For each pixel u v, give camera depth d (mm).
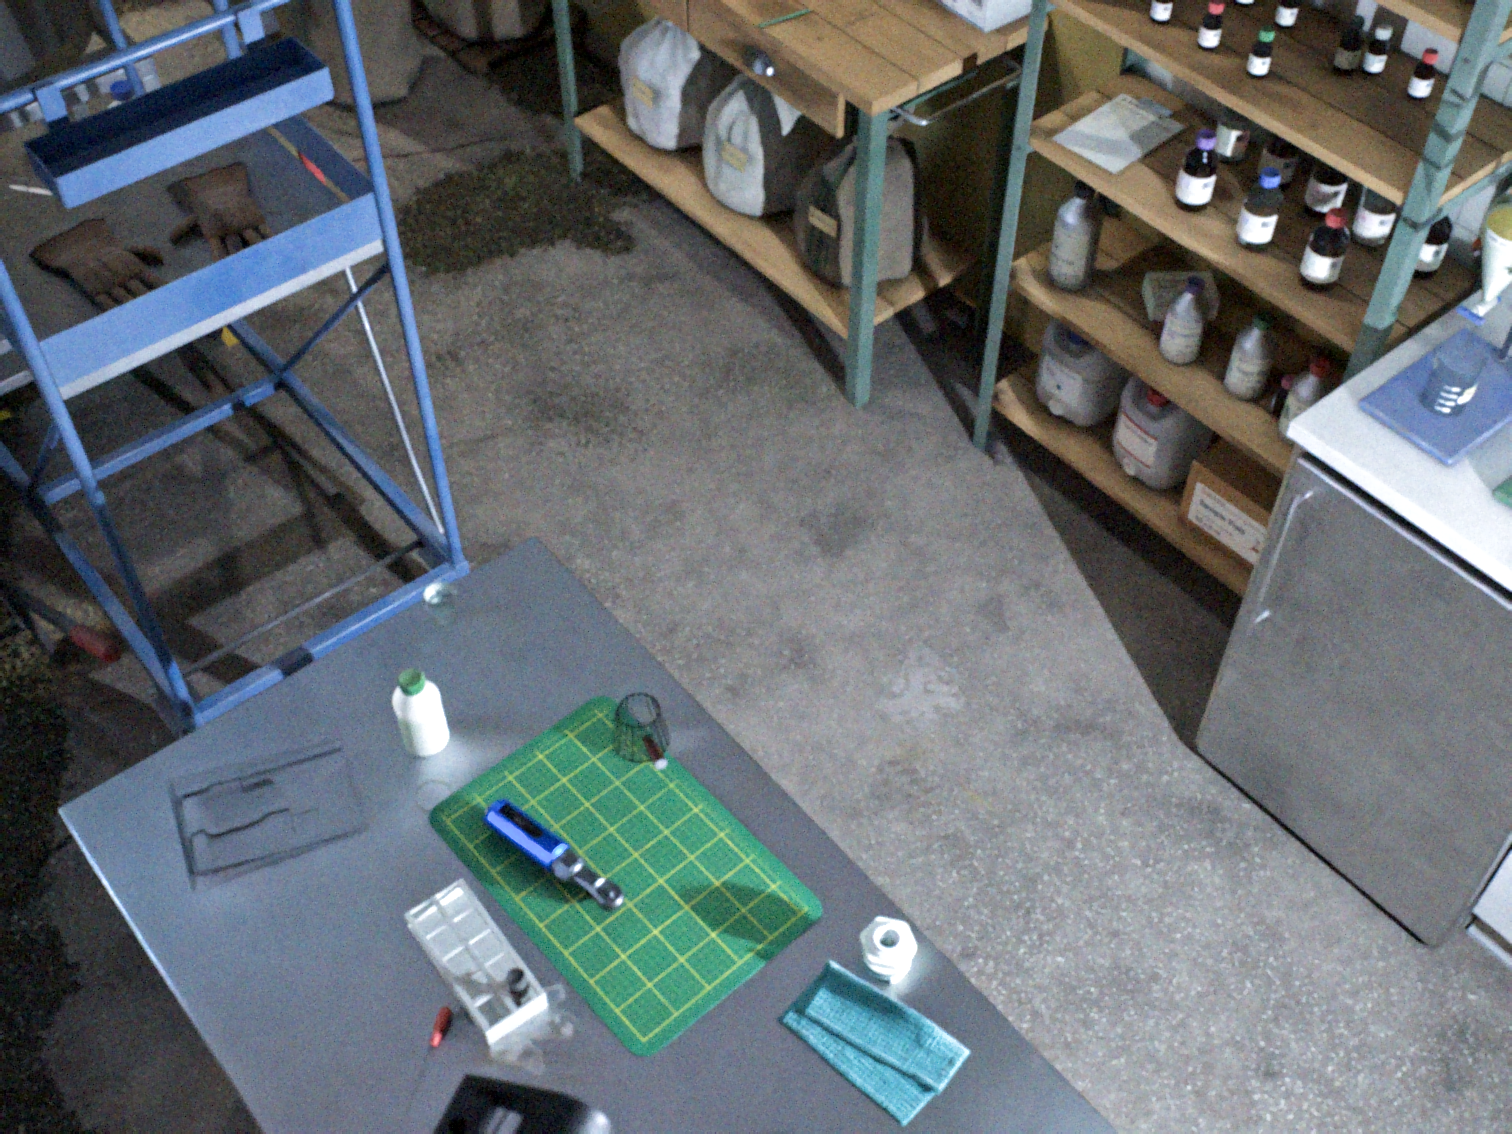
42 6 3587
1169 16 2890
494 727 2278
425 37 4914
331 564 3590
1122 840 3135
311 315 4115
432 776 2227
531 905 2098
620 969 2041
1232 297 3380
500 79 4771
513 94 4723
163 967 2049
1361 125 2679
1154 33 2855
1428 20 2385
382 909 2099
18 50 3569
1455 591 2483
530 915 2089
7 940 3013
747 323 4086
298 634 3466
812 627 3470
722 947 2059
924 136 3943
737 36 3533
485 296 4157
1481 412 2569
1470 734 2604
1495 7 2288
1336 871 3090
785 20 3415
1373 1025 2893
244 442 3830
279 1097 1941
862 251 3555
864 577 3558
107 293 2614
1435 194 2526
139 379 3969
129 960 2986
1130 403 3399
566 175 4477
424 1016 2005
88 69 2225
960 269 3907
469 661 2352
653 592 3534
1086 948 2991
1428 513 2457
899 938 2013
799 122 3919
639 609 3504
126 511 3693
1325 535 2644
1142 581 3546
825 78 3309
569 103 4281
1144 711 3327
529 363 3998
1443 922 2878
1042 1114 1923
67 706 3350
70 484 3497
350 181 2752
